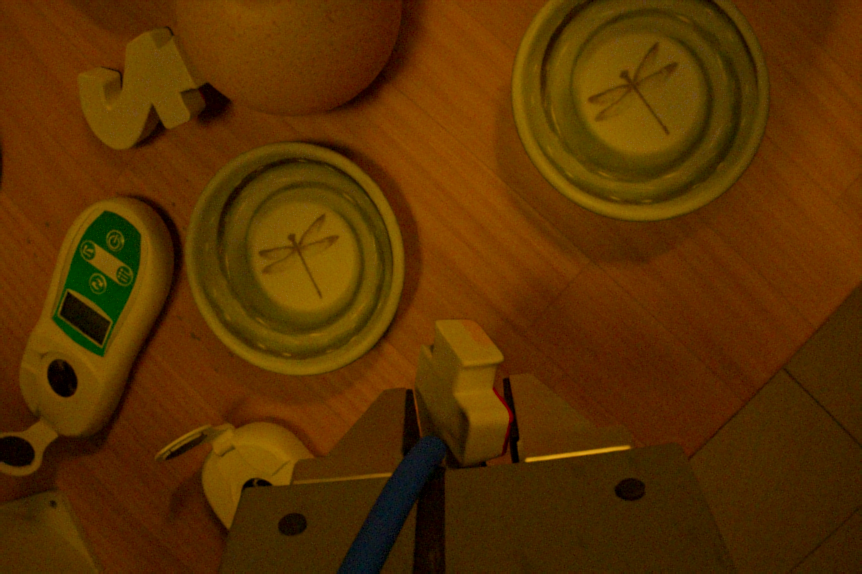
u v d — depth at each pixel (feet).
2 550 1.163
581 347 1.053
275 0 0.803
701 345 1.019
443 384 0.710
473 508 0.533
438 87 1.039
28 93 1.171
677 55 0.943
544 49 0.954
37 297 1.223
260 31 0.809
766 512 3.830
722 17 0.892
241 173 1.047
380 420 0.709
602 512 0.511
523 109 0.948
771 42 0.942
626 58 0.957
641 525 0.493
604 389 1.055
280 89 0.873
